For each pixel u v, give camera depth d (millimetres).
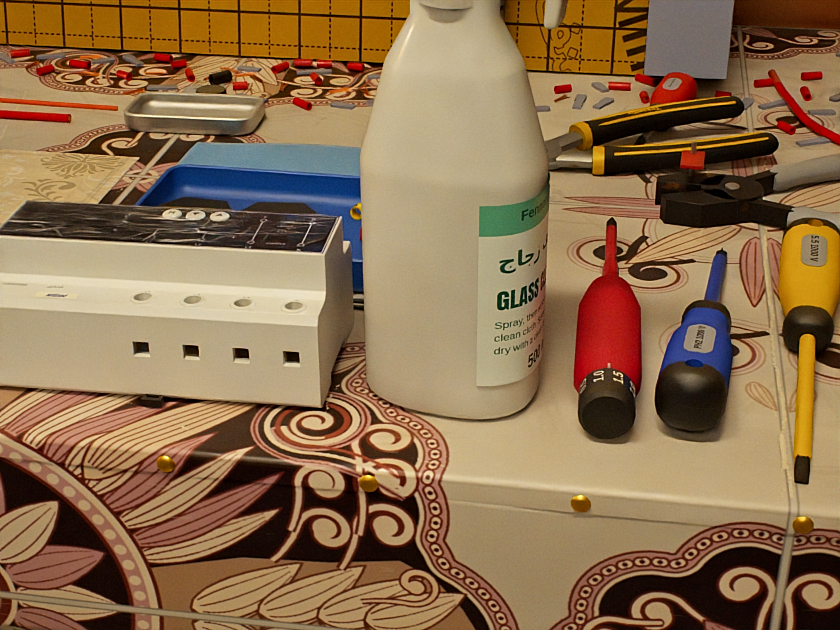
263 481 619
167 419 641
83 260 648
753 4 1185
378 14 1081
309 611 653
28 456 635
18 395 661
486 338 613
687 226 825
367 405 651
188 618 668
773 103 1007
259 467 616
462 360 620
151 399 647
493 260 594
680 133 961
